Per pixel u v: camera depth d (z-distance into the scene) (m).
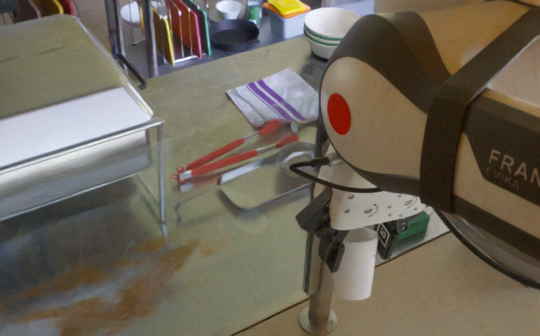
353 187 0.547
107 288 1.073
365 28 0.354
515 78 0.348
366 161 0.360
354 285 0.653
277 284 1.085
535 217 0.281
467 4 0.413
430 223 1.205
